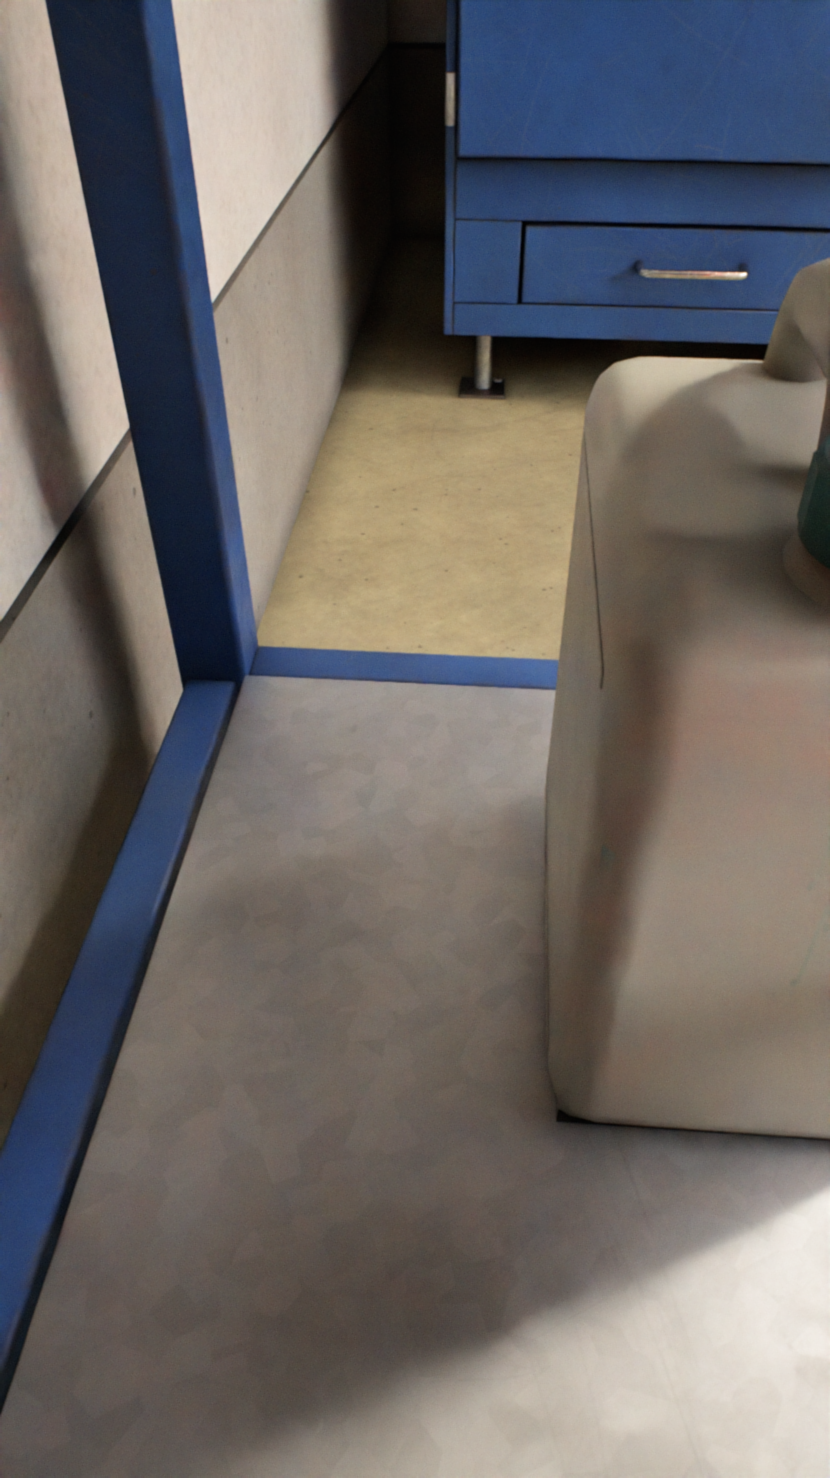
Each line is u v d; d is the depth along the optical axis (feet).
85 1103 1.306
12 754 1.569
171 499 1.695
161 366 1.541
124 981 1.444
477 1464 1.000
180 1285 1.129
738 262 3.883
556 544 3.527
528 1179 1.215
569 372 4.613
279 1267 1.143
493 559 3.460
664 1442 1.012
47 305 1.599
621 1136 1.253
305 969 1.441
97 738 1.911
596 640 0.922
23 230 1.504
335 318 4.275
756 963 0.988
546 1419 1.029
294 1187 1.210
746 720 0.788
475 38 3.414
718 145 3.562
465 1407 1.038
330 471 3.935
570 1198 1.197
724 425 1.042
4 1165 1.245
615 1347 1.078
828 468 0.773
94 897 1.936
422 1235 1.168
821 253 3.833
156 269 1.445
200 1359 1.073
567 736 1.233
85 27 1.251
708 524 0.897
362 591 3.326
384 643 3.117
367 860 1.589
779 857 0.886
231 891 1.546
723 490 0.942
